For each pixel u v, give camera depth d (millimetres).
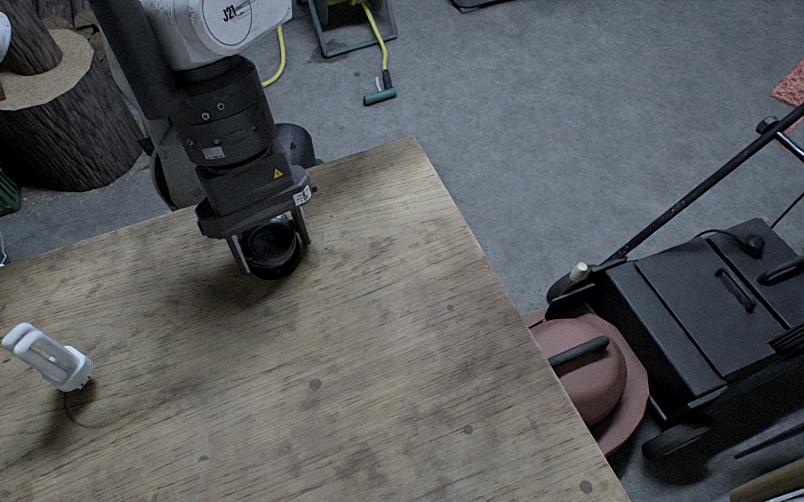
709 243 1364
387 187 664
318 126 1934
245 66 469
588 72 2043
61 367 498
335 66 2117
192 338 560
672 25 2183
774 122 1098
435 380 526
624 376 1168
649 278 1260
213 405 520
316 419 509
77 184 1770
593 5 2279
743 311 1207
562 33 2181
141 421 513
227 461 490
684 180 1735
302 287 589
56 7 1843
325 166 687
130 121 1833
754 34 2130
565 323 1201
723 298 1226
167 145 894
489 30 2209
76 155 1678
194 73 445
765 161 1767
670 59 2067
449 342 547
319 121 1948
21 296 596
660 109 1919
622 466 1264
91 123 1648
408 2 2340
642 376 1256
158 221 647
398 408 512
